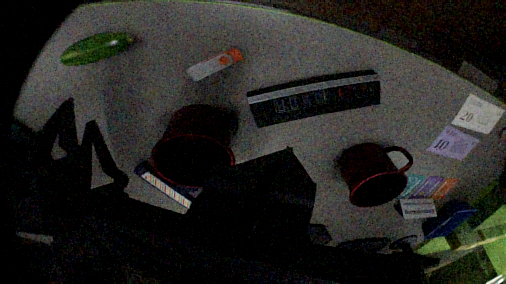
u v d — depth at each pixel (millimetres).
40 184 76
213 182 111
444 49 1189
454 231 750
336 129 355
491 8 917
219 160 304
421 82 309
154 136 306
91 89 226
